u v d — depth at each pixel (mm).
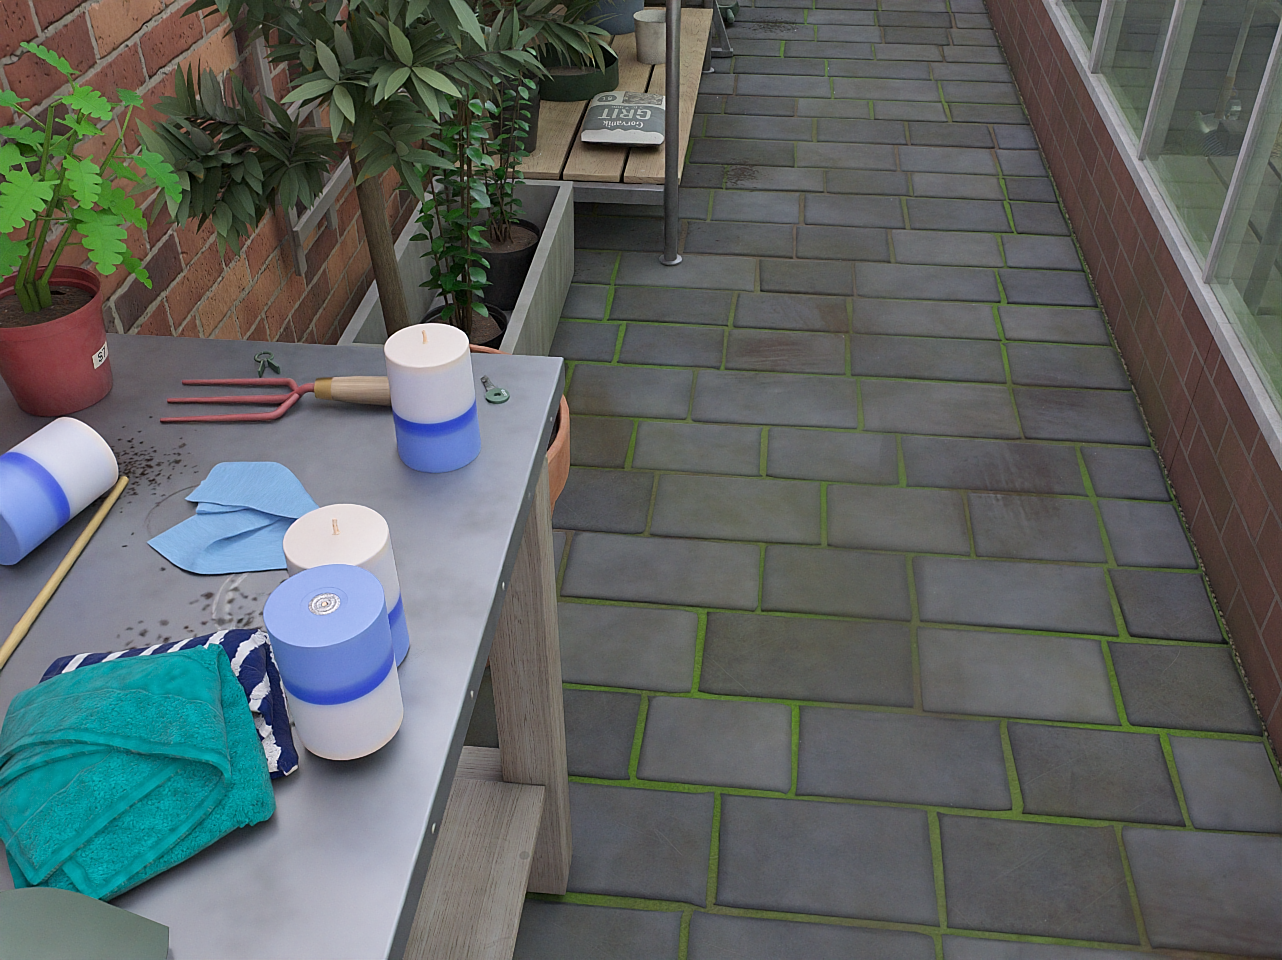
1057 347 2829
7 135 1051
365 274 2694
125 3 1632
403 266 2638
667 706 1964
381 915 748
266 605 781
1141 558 2242
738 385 2706
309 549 844
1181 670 2020
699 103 4055
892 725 1930
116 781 773
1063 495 2401
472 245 2334
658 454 2504
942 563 2234
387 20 1206
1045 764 1868
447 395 1058
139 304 1718
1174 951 1627
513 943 1376
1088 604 2146
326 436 1148
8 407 1188
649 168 3096
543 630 1377
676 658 2048
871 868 1722
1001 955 1617
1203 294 2308
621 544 2280
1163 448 2475
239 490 1072
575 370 2760
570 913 1668
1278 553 1914
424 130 1339
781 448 2519
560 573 2226
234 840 792
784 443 2532
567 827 1667
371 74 1236
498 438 1144
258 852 784
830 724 1932
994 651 2057
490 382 1215
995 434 2557
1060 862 1731
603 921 1658
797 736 1921
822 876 1712
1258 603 1976
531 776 1538
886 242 3256
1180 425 2385
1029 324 2909
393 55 1231
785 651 2060
